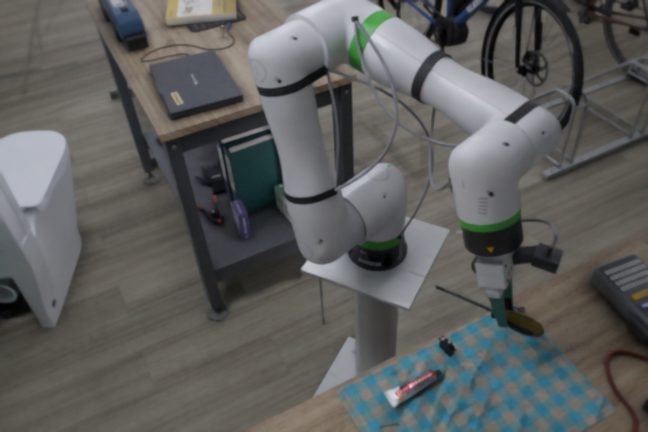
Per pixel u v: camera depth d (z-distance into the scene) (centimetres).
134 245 270.5
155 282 254.1
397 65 110.3
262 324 236.1
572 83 271.6
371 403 110.6
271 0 240.2
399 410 109.3
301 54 109.7
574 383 111.9
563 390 111.0
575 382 112.1
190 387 217.0
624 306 120.0
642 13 416.7
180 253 265.8
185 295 248.3
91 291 251.8
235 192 234.7
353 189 135.9
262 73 109.6
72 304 247.1
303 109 113.9
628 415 107.1
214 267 223.7
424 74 108.1
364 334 174.2
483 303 239.5
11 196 204.0
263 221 240.7
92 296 249.8
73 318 241.8
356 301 168.0
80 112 352.0
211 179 257.5
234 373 220.5
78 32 428.0
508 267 103.7
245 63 204.1
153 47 215.0
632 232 264.8
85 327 238.3
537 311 124.4
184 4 233.6
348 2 116.0
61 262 247.5
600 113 331.5
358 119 336.0
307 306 241.7
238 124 188.2
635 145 309.6
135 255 266.0
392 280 149.2
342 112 204.8
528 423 106.6
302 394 213.3
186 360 225.4
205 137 185.3
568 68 367.3
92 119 346.1
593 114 331.0
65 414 211.1
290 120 114.1
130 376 221.3
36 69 391.3
